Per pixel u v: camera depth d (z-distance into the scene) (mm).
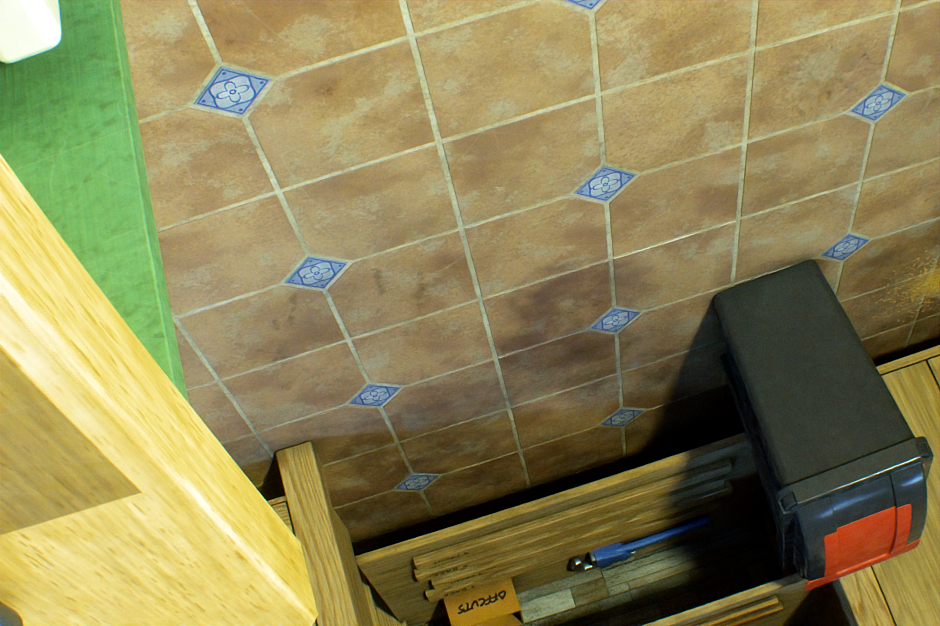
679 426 2910
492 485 2876
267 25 1472
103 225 554
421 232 1938
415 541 2635
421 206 1880
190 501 355
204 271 1852
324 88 1597
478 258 2049
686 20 1694
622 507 2771
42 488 321
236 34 1468
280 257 1881
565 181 1937
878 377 2249
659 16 1671
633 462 3015
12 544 344
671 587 3115
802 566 2356
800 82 1895
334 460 2524
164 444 332
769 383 2284
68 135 579
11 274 249
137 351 334
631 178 1983
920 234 2450
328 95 1611
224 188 1705
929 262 2571
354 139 1702
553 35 1642
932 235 2470
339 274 1970
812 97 1938
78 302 291
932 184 2291
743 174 2072
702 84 1828
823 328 2317
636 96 1807
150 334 526
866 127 2057
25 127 584
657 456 3029
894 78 1958
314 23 1493
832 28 1803
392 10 1515
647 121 1867
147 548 372
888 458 2152
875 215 2327
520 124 1783
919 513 2241
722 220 2176
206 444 383
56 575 370
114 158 570
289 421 2331
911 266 2561
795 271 2388
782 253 2344
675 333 2494
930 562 2517
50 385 281
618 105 1813
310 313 2037
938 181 2288
